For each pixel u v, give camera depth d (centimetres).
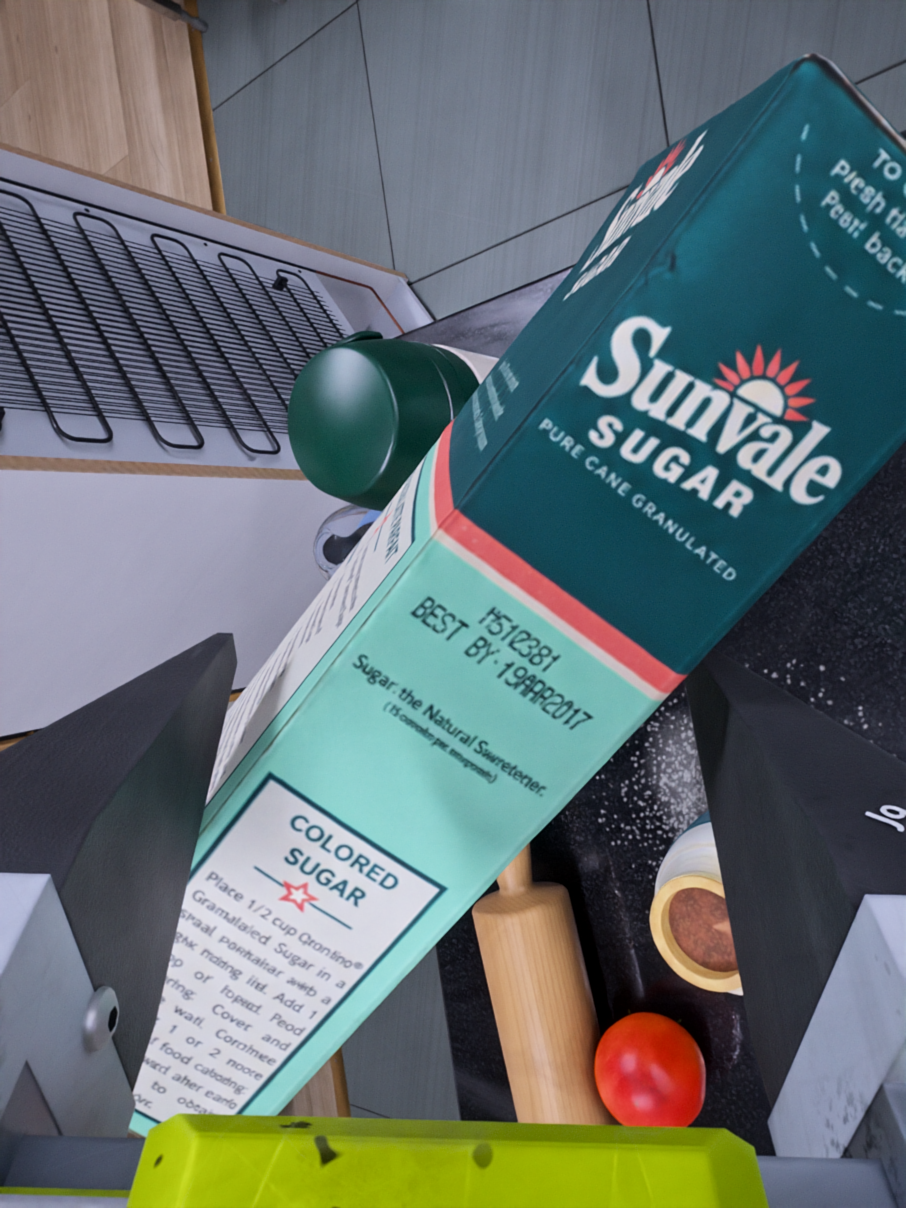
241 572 111.0
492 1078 55.3
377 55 165.2
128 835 9.4
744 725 10.8
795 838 9.1
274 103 183.3
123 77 215.0
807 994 8.7
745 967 10.6
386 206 167.1
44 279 101.2
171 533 95.3
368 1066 189.6
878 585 39.1
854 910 7.8
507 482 10.3
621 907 48.5
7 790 9.1
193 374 105.4
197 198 201.3
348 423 32.4
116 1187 7.0
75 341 97.6
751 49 123.4
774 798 9.7
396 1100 185.1
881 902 7.5
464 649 11.0
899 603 38.6
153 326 109.1
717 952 35.3
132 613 104.9
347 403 32.3
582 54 139.4
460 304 158.0
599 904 49.4
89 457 87.5
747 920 10.6
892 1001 7.1
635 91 134.4
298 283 143.2
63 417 88.8
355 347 32.3
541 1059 46.2
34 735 10.2
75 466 79.5
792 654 41.6
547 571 10.7
